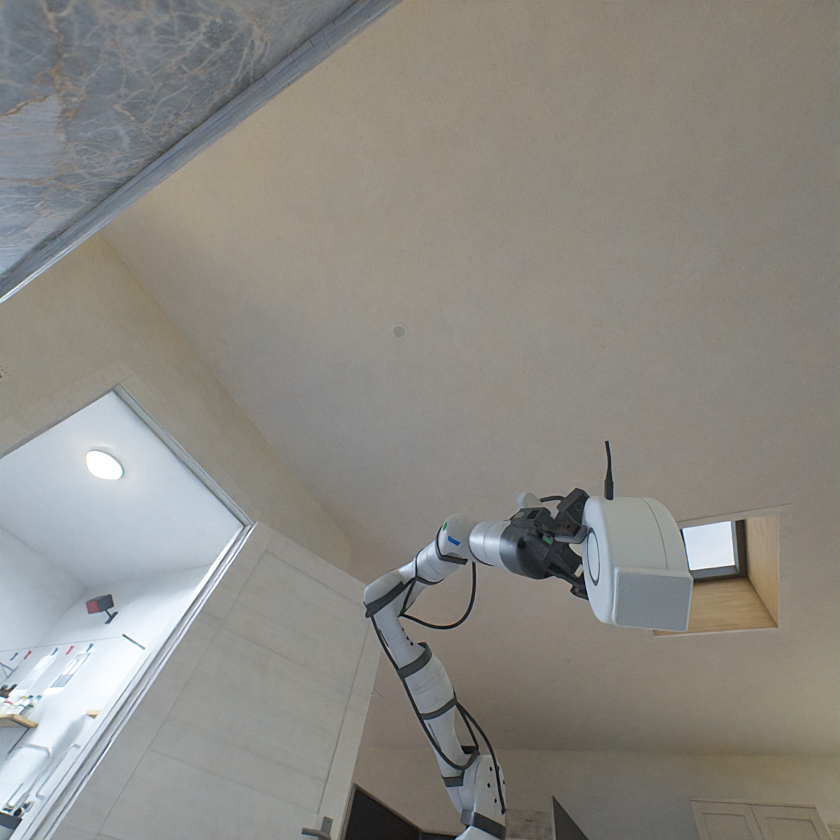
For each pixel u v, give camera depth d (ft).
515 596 9.471
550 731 13.612
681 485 6.897
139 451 8.510
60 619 11.823
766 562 8.174
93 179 1.757
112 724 4.497
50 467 9.303
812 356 5.357
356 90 4.462
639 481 6.983
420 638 11.296
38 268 2.317
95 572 11.949
